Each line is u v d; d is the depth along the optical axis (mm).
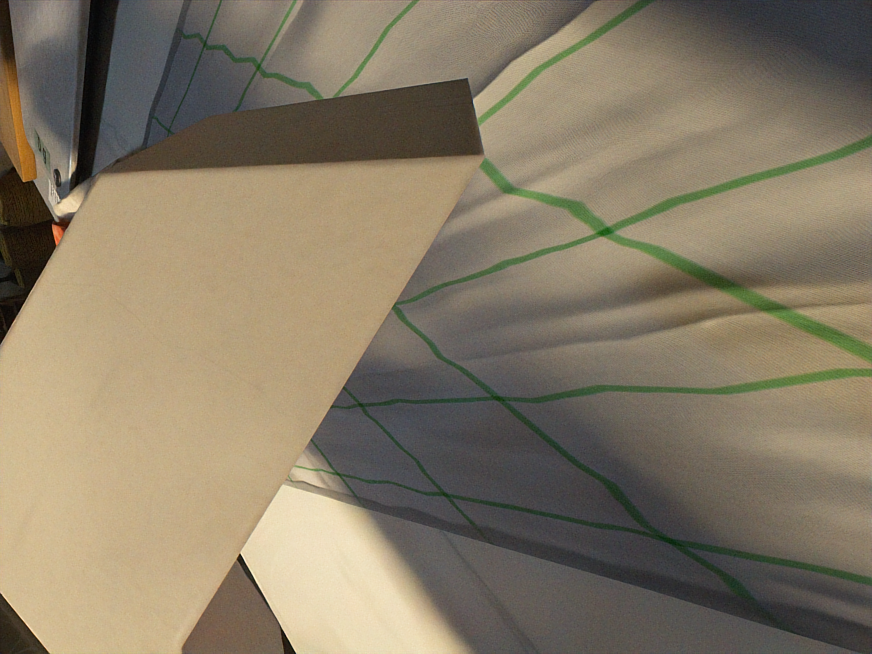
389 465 83
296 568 142
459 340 60
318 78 68
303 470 115
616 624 54
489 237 52
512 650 71
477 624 76
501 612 70
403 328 68
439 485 73
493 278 53
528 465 57
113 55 142
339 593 120
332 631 133
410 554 86
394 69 56
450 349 61
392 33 55
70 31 140
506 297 53
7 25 253
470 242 55
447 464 70
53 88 187
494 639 73
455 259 57
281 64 74
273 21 73
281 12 70
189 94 105
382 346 74
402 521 85
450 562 77
